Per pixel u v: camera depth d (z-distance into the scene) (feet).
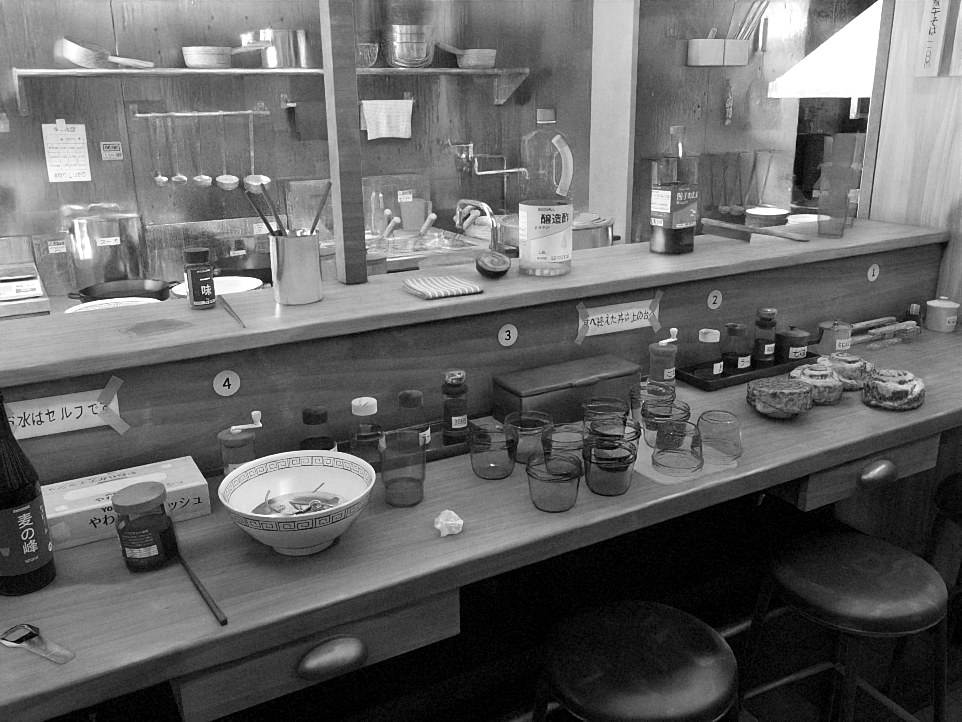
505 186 13.998
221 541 3.831
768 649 7.341
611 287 5.436
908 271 6.997
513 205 14.256
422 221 13.125
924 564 5.243
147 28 10.909
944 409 5.253
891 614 4.806
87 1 10.510
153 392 4.233
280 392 4.563
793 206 8.325
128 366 4.095
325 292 5.191
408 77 12.789
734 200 13.748
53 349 4.099
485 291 5.150
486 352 5.150
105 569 3.619
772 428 5.002
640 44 12.091
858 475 4.975
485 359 5.160
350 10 4.952
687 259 6.019
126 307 4.898
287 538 3.509
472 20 13.062
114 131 11.022
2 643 3.130
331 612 3.381
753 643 5.606
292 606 3.336
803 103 16.961
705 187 13.373
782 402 4.999
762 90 13.446
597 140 12.061
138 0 10.779
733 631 6.573
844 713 4.935
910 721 5.546
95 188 11.082
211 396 4.383
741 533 7.964
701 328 5.993
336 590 3.439
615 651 4.460
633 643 4.519
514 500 4.172
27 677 2.950
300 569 3.595
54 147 10.729
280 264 4.825
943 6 6.732
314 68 11.231
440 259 10.978
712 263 5.868
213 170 11.748
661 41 12.256
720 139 13.274
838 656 6.072
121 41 10.802
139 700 5.409
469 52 12.497
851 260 6.607
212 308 4.843
